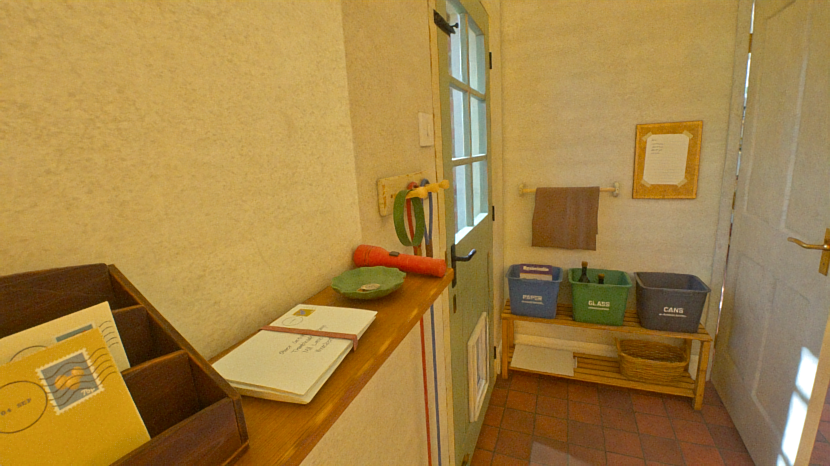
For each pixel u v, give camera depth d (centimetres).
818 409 114.3
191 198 36.8
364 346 39.7
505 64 209.1
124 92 30.6
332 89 58.8
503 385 213.4
